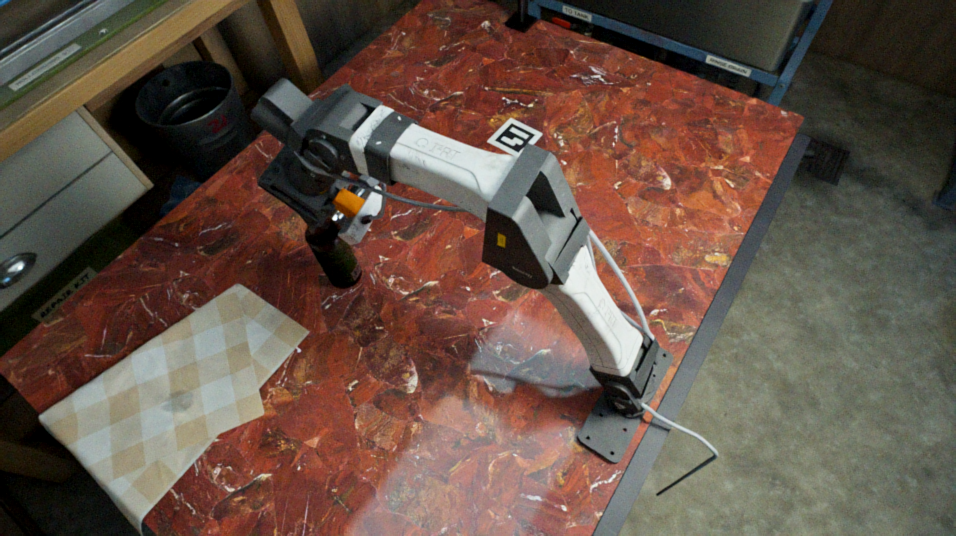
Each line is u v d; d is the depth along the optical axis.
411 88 1.227
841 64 2.282
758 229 0.987
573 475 0.771
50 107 1.007
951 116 2.097
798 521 1.365
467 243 0.993
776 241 1.819
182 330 0.909
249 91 2.006
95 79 1.053
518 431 0.807
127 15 1.120
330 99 0.605
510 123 1.154
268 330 0.913
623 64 1.242
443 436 0.808
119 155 1.208
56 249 1.164
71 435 0.826
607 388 0.724
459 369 0.864
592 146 1.109
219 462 0.800
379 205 0.764
